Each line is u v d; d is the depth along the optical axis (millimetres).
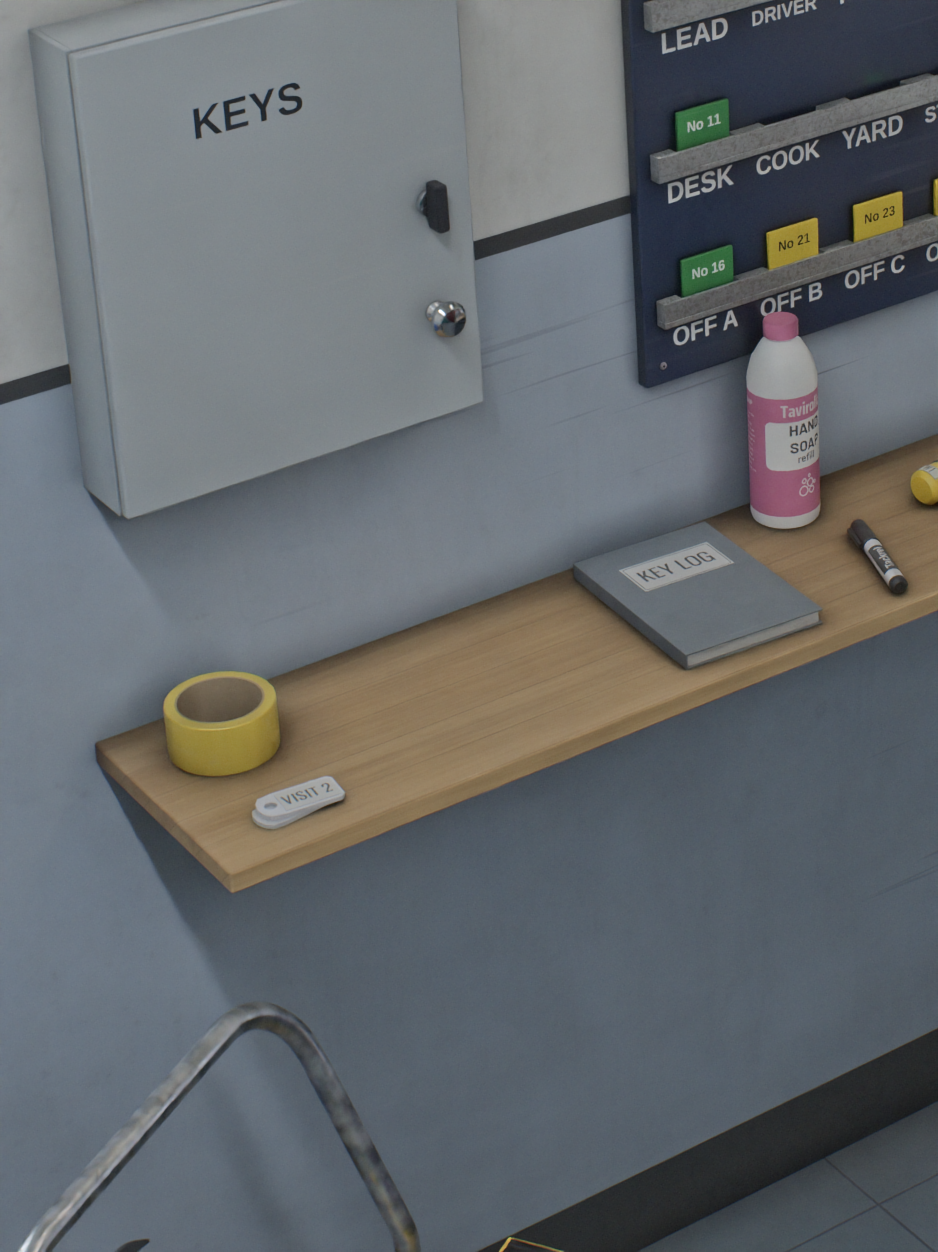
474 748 2878
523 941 3288
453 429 3039
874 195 3231
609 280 3091
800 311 3222
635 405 3157
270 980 3115
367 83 2766
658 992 3420
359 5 2738
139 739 2917
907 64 3203
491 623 3080
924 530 3210
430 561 3071
